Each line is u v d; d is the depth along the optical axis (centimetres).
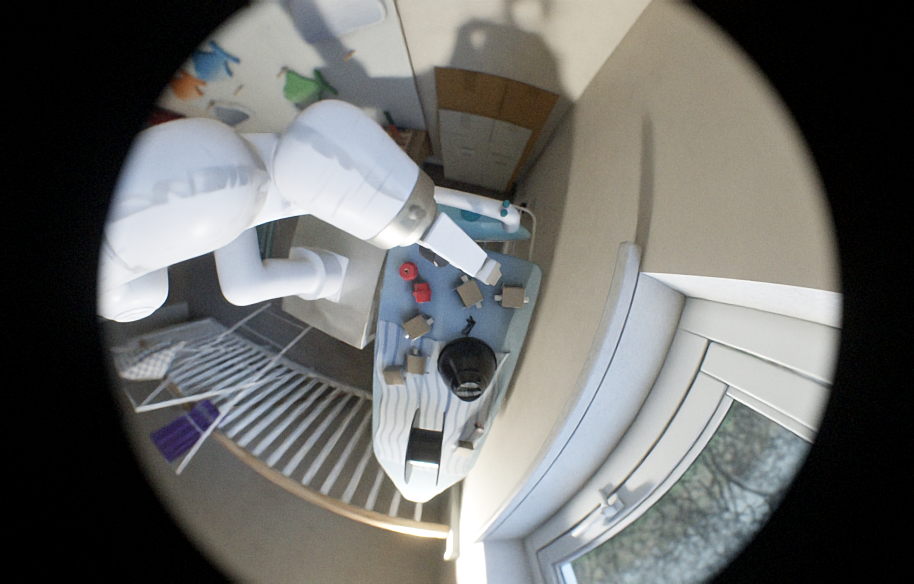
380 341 43.9
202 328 104.1
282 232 116.4
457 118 63.8
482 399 47.8
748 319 10.9
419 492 56.2
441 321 43.8
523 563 27.0
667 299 22.0
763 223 5.2
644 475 18.7
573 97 41.5
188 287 113.8
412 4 16.2
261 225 112.7
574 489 29.5
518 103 50.9
